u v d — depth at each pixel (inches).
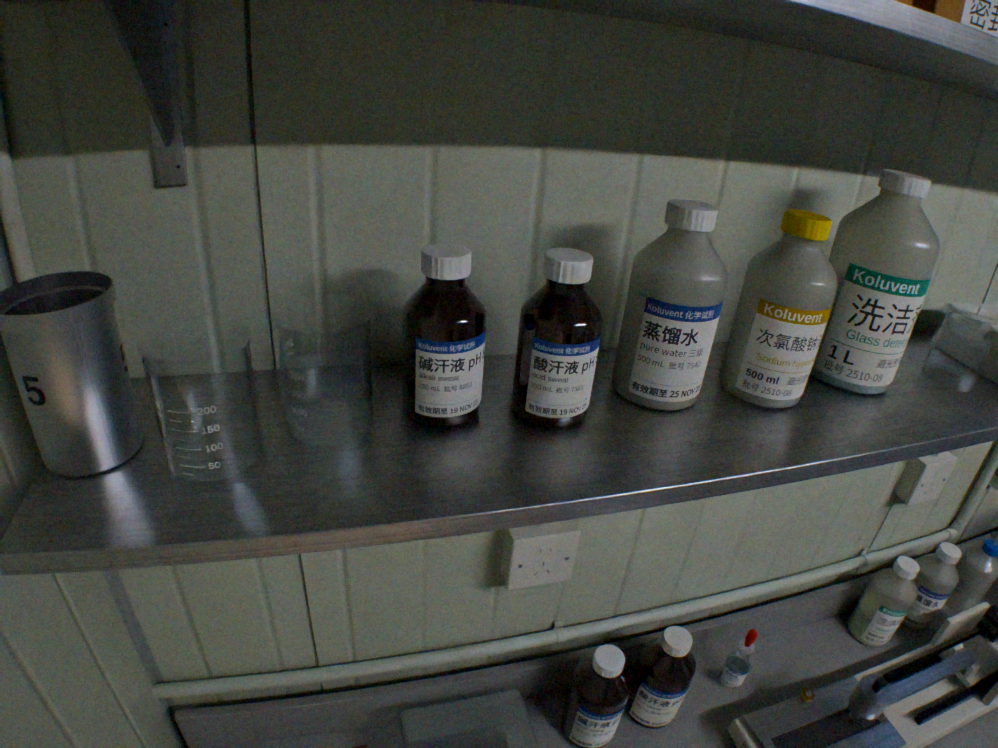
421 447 17.20
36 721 15.43
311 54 16.46
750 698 33.02
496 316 22.13
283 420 17.97
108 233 17.29
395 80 17.38
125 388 15.20
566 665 32.18
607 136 19.83
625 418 19.26
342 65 16.80
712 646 35.58
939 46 11.72
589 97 19.04
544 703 32.70
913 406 21.08
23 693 15.05
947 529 39.79
